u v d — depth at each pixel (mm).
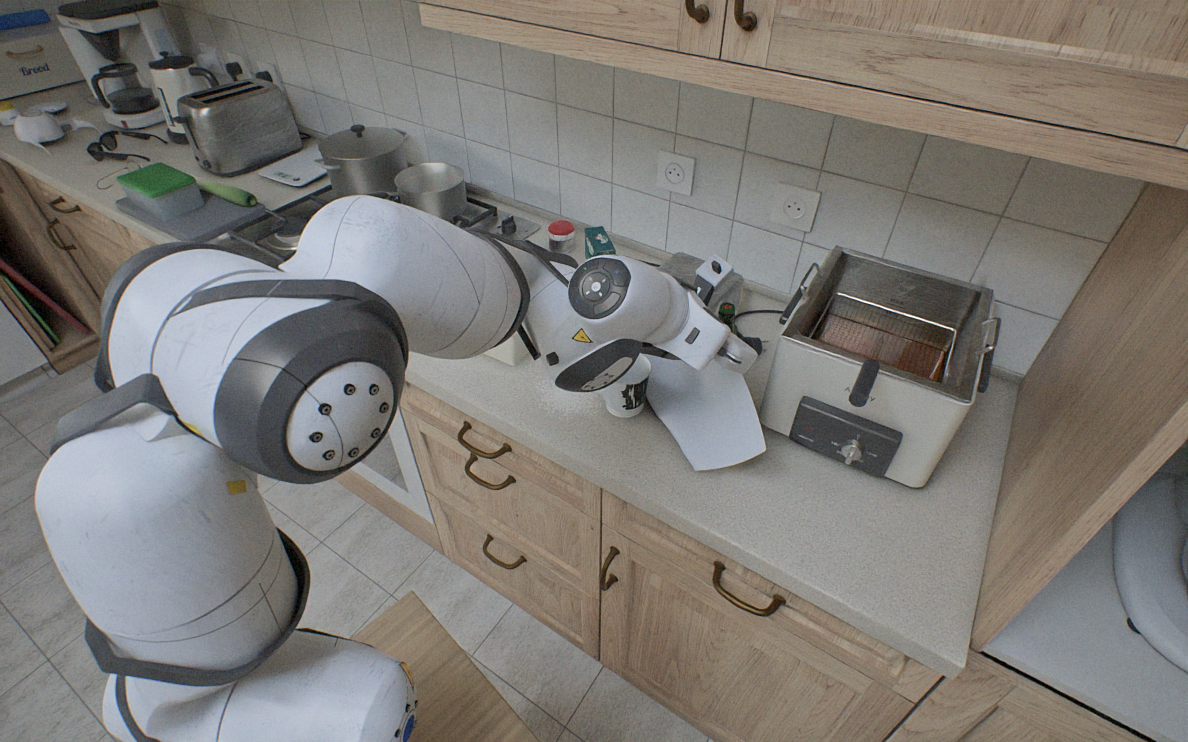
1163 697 726
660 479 955
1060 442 760
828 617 895
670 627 1187
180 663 388
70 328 2421
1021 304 1051
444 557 1828
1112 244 915
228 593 384
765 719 1181
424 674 850
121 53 2346
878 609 802
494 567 1546
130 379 368
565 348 682
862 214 1116
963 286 1008
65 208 1881
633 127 1280
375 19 1516
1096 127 604
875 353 833
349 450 353
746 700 1181
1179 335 559
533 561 1381
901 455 908
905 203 1064
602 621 1353
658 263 1417
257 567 402
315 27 1654
